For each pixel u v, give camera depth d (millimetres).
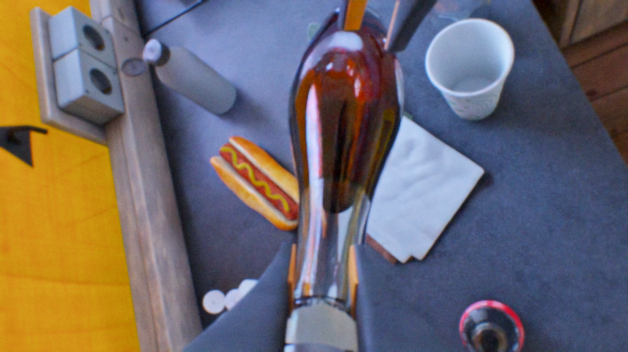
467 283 509
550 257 485
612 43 1375
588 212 482
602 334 454
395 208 547
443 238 528
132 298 585
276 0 692
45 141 616
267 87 663
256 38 689
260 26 692
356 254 160
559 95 518
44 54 620
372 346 119
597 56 1386
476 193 526
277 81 659
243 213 630
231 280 614
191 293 624
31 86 631
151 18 779
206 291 624
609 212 475
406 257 533
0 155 546
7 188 538
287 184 570
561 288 475
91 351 555
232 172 599
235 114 672
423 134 543
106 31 692
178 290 602
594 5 1141
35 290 519
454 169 528
